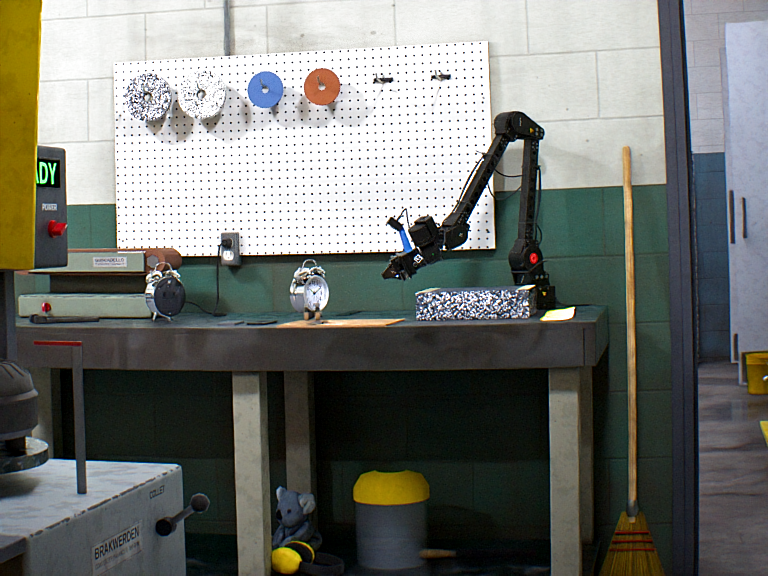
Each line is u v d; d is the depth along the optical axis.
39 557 1.774
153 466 2.293
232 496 4.437
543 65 4.329
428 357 3.671
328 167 4.441
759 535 4.765
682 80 4.207
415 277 4.363
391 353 3.697
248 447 3.801
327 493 4.361
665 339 4.151
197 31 4.621
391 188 4.384
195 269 4.543
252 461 3.794
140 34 4.670
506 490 4.223
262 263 4.489
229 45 4.573
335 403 4.385
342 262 4.425
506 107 4.345
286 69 4.507
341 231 4.410
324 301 4.158
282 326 3.803
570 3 4.326
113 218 4.631
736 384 9.130
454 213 4.047
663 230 4.186
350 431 4.364
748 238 9.051
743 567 4.336
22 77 2.344
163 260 4.285
